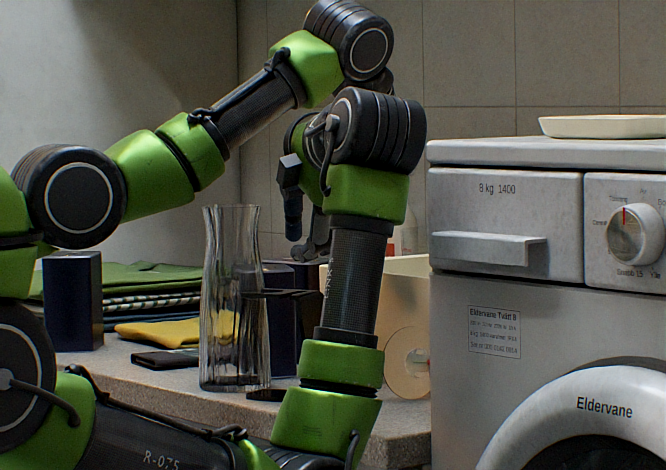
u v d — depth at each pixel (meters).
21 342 1.408
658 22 2.359
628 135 1.715
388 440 1.828
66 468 1.463
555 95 2.520
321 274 2.241
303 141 1.811
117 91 3.002
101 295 2.516
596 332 1.648
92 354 2.441
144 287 2.687
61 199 1.834
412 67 2.762
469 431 1.797
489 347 1.765
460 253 1.744
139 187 1.874
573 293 1.669
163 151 1.886
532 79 2.555
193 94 3.085
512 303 1.735
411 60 2.763
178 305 2.738
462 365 1.799
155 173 1.879
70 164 1.838
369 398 1.691
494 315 1.756
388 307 2.140
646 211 1.567
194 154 1.898
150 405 2.187
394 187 1.718
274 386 2.153
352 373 1.686
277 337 2.201
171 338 2.446
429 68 2.731
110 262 2.965
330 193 1.714
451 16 2.683
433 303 1.829
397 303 2.126
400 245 2.588
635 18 2.391
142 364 2.328
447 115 2.705
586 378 1.605
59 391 1.447
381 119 1.703
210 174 1.915
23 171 1.865
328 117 1.720
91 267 2.458
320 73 1.946
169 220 3.072
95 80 2.978
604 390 1.577
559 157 1.669
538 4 2.535
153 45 3.036
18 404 1.409
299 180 1.845
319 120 1.763
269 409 2.000
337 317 1.703
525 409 1.661
